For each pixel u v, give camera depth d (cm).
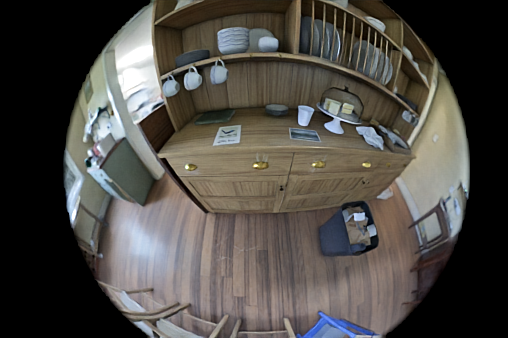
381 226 94.1
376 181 80.8
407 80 34.8
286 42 38.9
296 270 78.2
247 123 60.0
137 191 98.6
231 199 84.3
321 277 70.9
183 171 58.5
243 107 77.1
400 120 65.2
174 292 48.5
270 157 54.1
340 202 103.3
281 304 56.2
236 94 69.3
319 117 70.4
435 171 48.2
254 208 99.7
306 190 80.2
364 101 67.8
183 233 94.5
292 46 32.4
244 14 26.6
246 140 49.0
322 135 54.0
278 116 67.0
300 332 31.4
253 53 32.8
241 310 50.9
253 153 51.8
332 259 81.3
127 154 81.4
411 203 95.6
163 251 75.6
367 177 72.4
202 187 72.8
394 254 63.5
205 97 67.6
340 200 101.3
